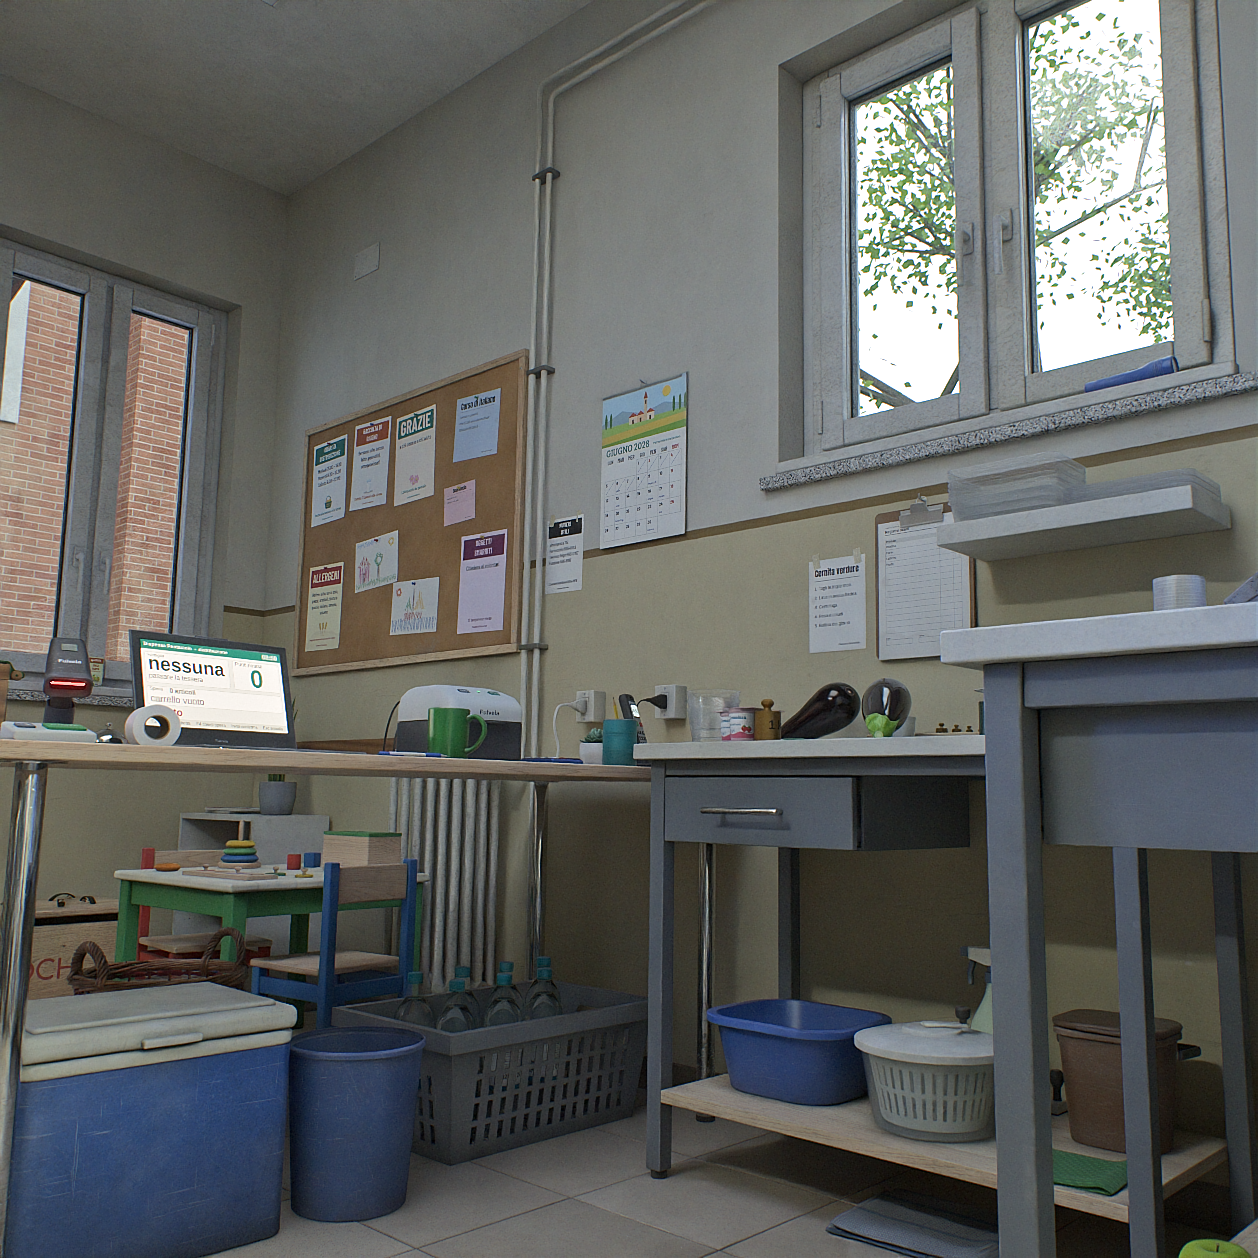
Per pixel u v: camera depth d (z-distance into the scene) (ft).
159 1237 5.673
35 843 5.227
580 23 11.325
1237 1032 6.224
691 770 7.260
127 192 13.468
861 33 9.122
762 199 9.479
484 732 7.134
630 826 9.717
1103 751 3.262
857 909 8.156
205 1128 5.873
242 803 13.867
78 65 12.393
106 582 13.001
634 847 9.660
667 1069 7.191
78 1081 5.476
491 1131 7.511
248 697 7.490
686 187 10.090
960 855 7.673
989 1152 5.981
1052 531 6.863
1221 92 7.389
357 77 12.499
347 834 10.521
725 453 9.451
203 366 14.226
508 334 11.568
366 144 13.780
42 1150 5.345
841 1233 6.215
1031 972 3.225
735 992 8.795
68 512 13.001
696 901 9.148
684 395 9.785
